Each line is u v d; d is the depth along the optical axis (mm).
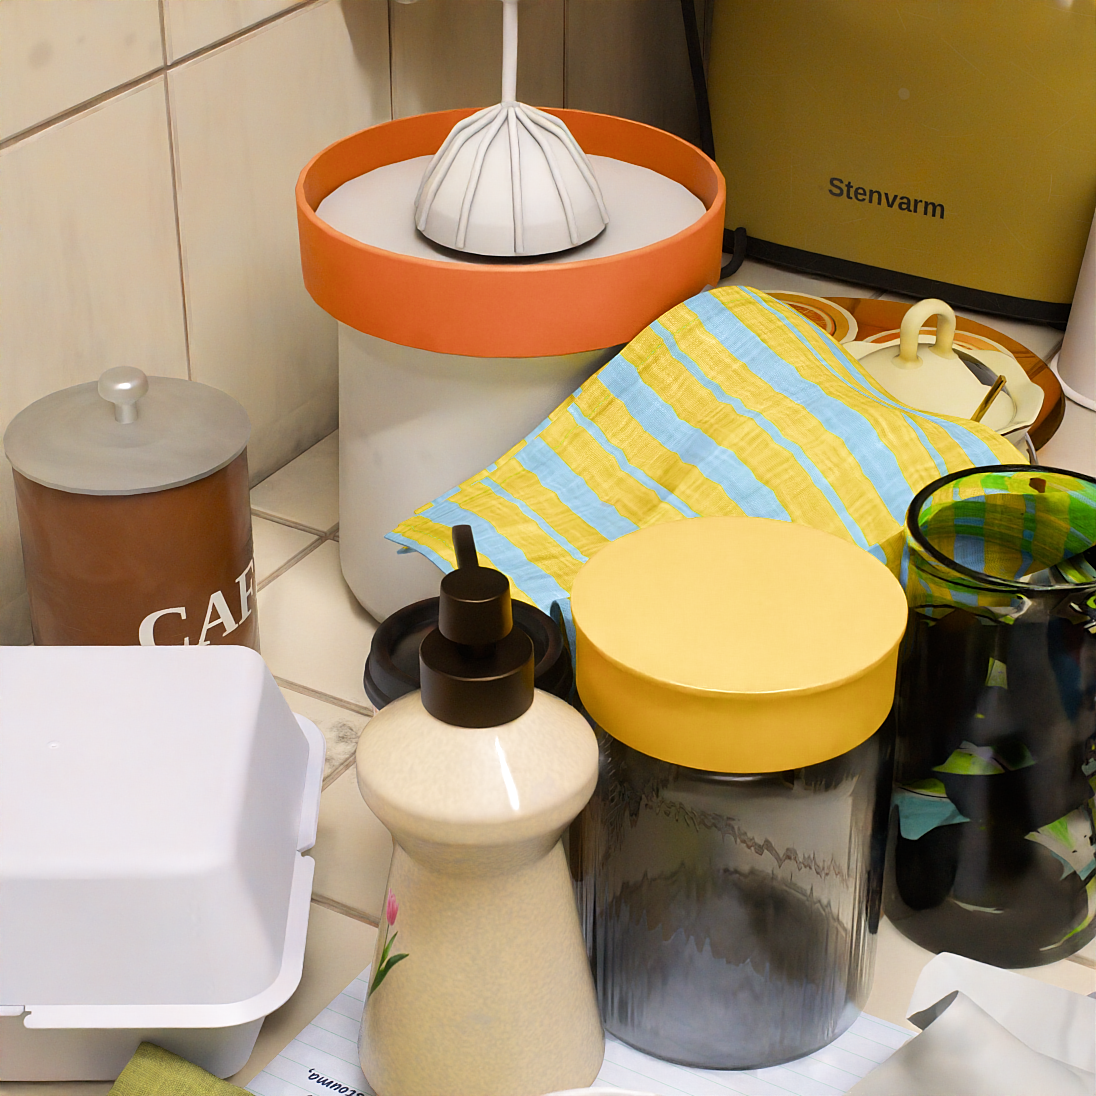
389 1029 705
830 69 1188
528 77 1184
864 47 1173
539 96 1198
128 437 846
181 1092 710
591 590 716
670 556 733
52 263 911
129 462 835
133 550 838
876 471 816
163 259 969
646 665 682
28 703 764
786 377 848
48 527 842
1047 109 1141
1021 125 1150
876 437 821
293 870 758
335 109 1047
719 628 698
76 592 850
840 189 1212
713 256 893
